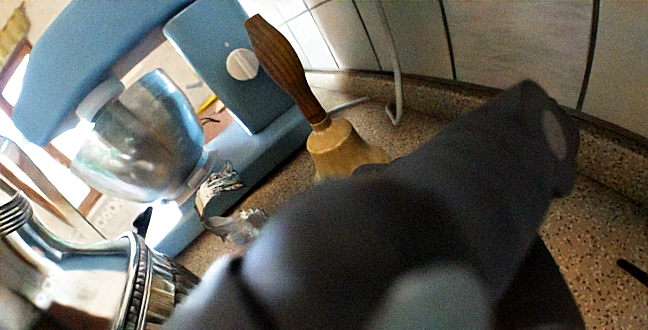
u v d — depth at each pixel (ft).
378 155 0.635
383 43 0.658
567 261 0.260
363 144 0.606
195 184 0.915
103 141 0.564
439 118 0.660
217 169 0.937
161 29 0.650
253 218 0.718
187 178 0.920
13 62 1.984
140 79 0.633
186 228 0.835
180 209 0.882
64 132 0.653
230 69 0.716
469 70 0.467
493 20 0.323
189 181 0.909
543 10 0.225
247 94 0.841
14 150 0.251
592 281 0.213
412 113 0.744
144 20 0.542
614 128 0.224
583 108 0.264
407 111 0.766
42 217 3.476
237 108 0.856
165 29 0.601
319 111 0.529
